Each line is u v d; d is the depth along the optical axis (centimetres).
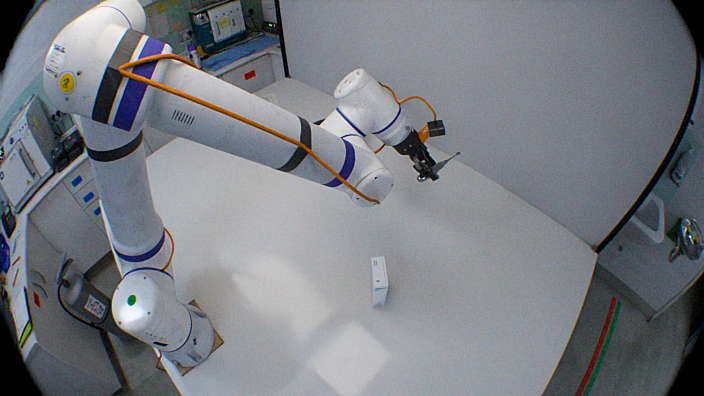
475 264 90.7
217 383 66.1
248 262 92.9
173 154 130.9
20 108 88.7
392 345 75.1
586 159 78.2
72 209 131.5
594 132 71.3
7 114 82.7
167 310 56.6
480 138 107.9
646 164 59.9
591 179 79.9
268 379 68.3
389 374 69.6
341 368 71.1
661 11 29.0
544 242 94.3
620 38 48.3
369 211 106.1
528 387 62.2
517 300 81.1
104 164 41.4
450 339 75.2
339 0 112.8
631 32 44.0
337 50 133.7
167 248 69.1
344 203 108.7
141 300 52.8
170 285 64.1
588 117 70.5
